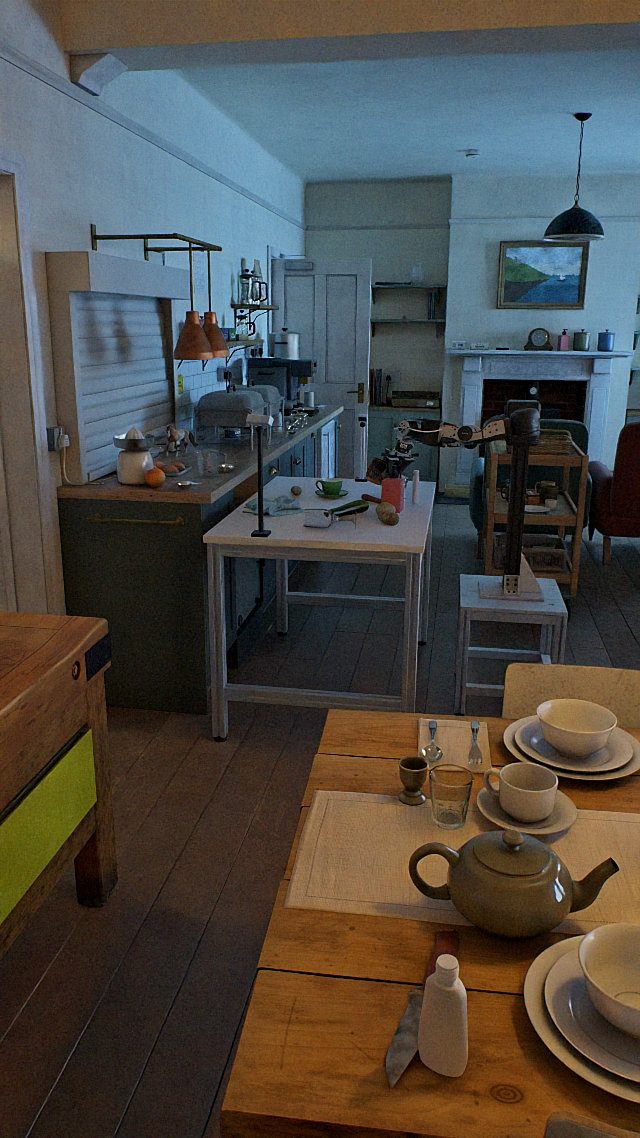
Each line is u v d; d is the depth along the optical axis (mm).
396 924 1135
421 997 1004
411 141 5928
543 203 7143
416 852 1145
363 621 4529
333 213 7828
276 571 4221
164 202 4277
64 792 2010
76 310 3189
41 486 3147
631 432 5282
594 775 1477
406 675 3015
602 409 7465
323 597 4215
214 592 3067
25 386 3038
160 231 4244
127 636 3407
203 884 2403
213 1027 1913
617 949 1007
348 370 6746
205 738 3248
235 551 3006
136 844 2585
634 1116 858
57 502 3307
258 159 6082
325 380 6791
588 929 1125
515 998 1011
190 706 3443
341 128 5543
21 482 3142
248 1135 871
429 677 3818
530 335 7293
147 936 2197
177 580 3303
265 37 3024
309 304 6648
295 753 3139
